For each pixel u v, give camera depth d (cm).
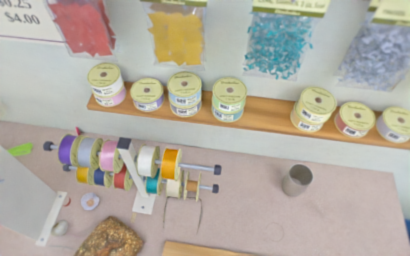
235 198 89.0
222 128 87.6
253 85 69.9
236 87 65.3
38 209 80.4
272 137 87.6
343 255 79.9
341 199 88.6
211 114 69.6
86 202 83.8
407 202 111.2
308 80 65.7
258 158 96.4
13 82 84.2
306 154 92.8
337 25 53.1
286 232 83.3
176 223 84.8
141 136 99.5
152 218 85.7
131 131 97.6
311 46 48.1
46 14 59.7
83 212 86.6
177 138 96.8
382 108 69.6
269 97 72.7
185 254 78.1
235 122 68.3
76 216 86.0
